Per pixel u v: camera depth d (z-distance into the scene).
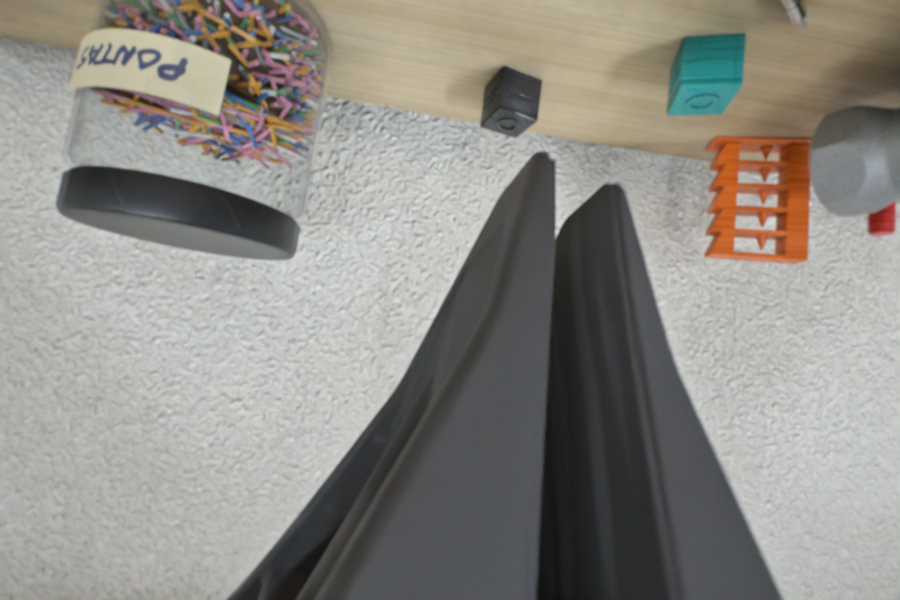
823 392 0.275
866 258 0.289
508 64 0.184
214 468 0.230
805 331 0.278
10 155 0.235
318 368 0.241
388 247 0.253
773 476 0.266
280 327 0.241
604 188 0.064
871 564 0.267
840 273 0.285
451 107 0.224
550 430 0.060
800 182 0.213
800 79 0.173
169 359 0.233
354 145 0.257
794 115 0.197
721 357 0.270
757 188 0.217
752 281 0.278
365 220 0.253
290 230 0.164
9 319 0.226
